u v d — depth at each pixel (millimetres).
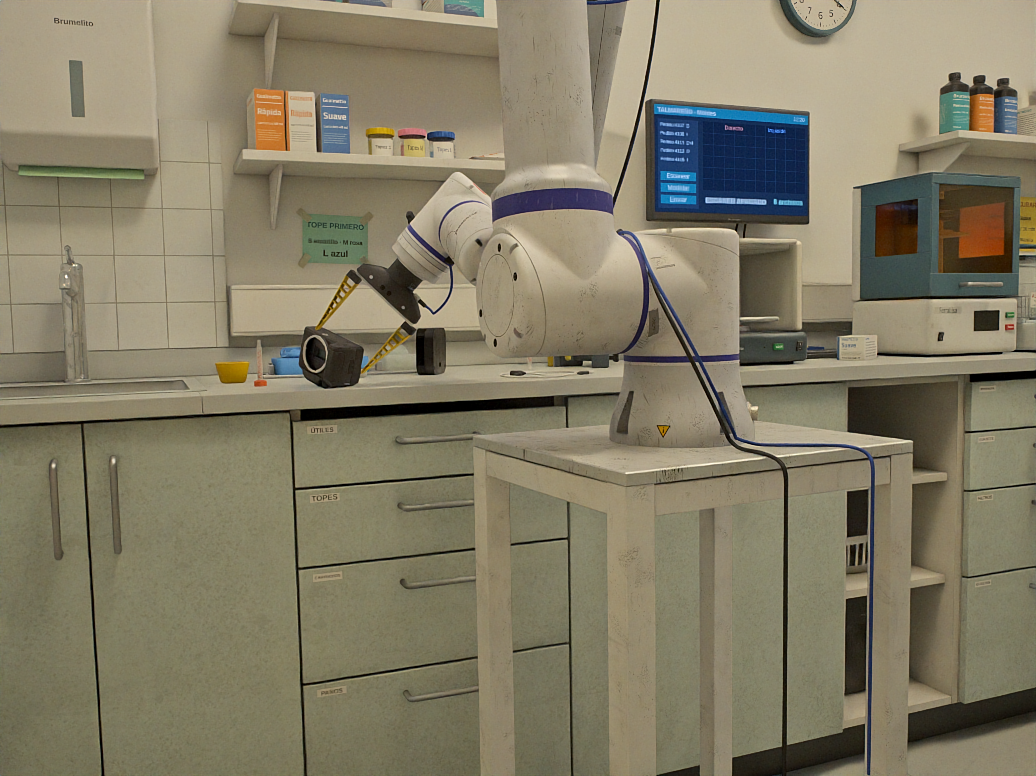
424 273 1538
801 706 1967
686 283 1198
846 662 2156
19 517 1395
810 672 1970
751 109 2415
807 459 1145
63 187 1915
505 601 1373
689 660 1855
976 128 2658
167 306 2004
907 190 2251
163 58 1977
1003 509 2148
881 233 2435
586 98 1178
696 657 1860
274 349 2089
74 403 1398
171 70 1984
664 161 2330
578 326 1150
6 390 1773
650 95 2411
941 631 2173
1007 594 2171
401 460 1609
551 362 2154
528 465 1228
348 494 1578
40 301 1913
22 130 1766
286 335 2110
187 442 1477
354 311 2113
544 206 1133
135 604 1464
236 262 2060
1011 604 2178
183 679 1498
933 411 2166
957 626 2145
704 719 1594
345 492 1576
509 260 1137
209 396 1469
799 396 1912
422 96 2189
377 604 1610
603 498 1068
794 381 1885
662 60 2417
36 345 1915
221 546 1507
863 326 2411
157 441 1460
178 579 1485
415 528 1626
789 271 2060
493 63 2248
